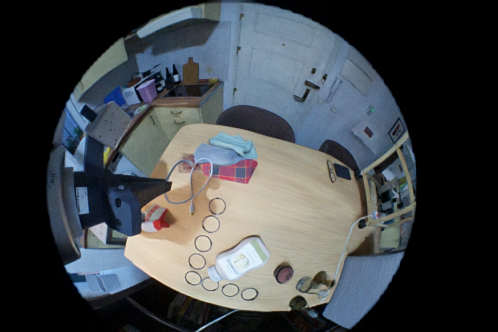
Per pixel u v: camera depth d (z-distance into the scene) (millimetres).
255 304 268
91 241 440
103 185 59
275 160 468
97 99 388
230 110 651
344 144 1126
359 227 357
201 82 978
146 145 1083
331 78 509
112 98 576
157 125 1128
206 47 603
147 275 1026
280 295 280
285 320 265
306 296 267
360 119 653
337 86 522
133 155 936
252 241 305
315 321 197
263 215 388
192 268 313
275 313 367
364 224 330
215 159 400
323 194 427
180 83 1043
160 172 425
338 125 955
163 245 331
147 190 118
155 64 744
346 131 942
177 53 646
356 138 908
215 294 282
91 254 386
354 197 432
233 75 931
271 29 277
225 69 875
